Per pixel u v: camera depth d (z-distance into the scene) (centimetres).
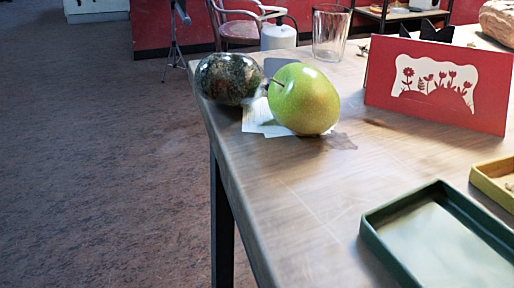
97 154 138.6
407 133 32.3
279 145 30.2
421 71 35.3
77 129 156.6
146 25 242.1
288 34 145.7
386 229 21.2
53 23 350.7
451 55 34.1
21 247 96.5
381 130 32.8
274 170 26.9
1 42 285.4
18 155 137.4
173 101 184.6
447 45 34.2
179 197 116.0
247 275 89.4
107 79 212.5
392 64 36.7
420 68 35.4
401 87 36.2
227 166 27.9
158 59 248.8
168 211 110.0
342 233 21.2
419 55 35.5
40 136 150.7
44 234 100.9
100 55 256.0
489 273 18.5
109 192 117.9
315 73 30.4
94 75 218.5
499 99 32.0
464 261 19.2
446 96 34.1
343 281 18.2
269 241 20.6
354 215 22.6
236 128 32.8
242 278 88.6
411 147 30.1
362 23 321.3
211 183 51.5
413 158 28.6
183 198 115.6
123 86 202.7
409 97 35.7
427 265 18.9
